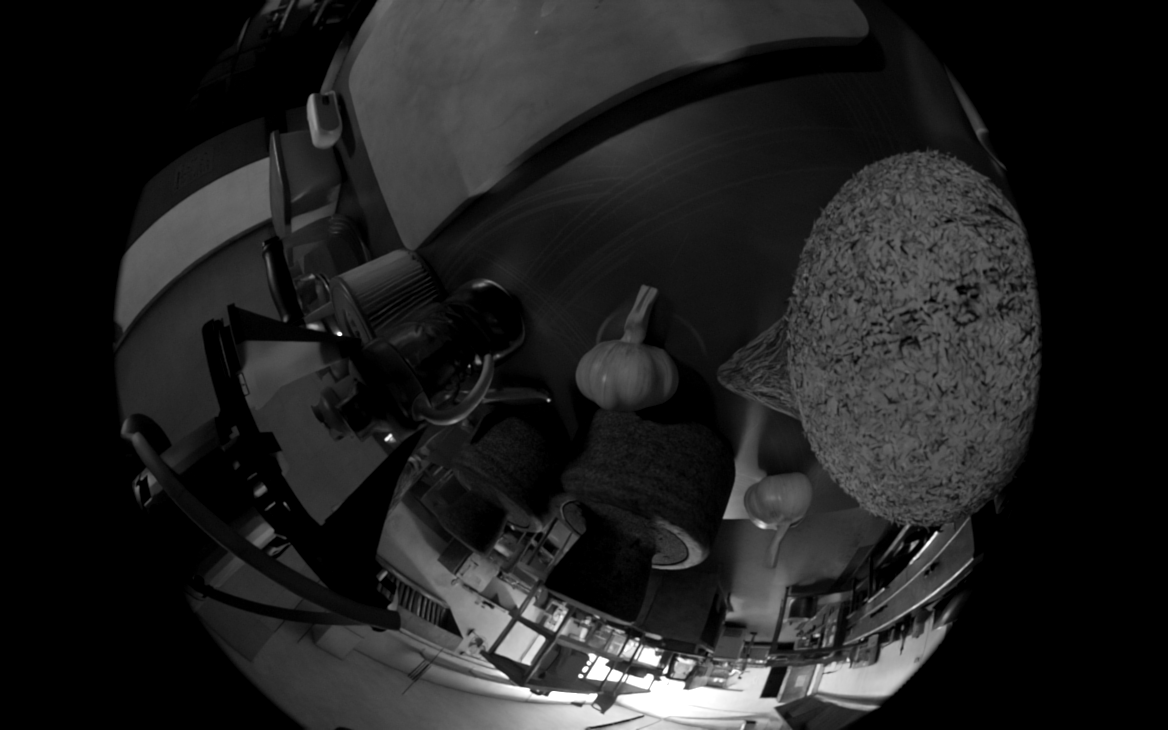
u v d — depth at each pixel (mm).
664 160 111
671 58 71
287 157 159
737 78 71
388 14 79
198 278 573
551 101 103
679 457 150
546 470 251
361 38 109
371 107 145
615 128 111
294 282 440
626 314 166
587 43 79
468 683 2205
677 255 133
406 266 219
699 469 147
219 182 364
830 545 1256
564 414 247
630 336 154
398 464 104
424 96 124
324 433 1325
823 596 1470
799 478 142
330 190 232
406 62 110
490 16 78
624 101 101
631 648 5039
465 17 80
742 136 87
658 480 140
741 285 125
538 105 107
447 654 2284
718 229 117
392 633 1930
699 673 2572
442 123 133
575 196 141
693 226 122
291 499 64
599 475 150
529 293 193
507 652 3026
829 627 1379
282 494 61
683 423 167
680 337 157
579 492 153
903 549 694
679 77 82
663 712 3238
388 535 2561
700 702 3135
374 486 85
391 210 199
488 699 2141
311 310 699
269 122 503
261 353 73
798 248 100
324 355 114
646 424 169
